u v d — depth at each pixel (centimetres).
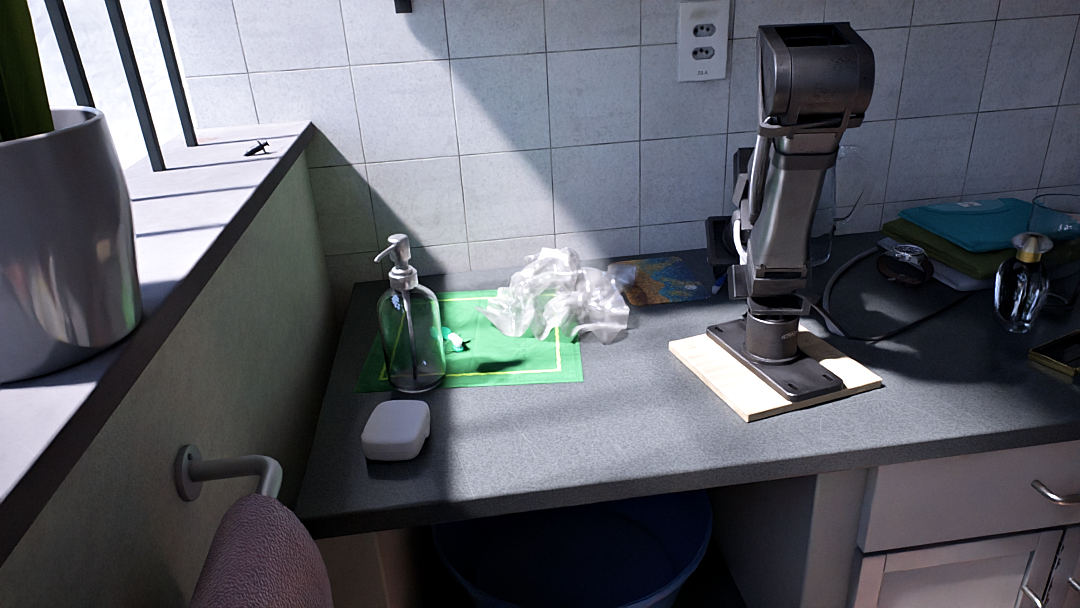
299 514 71.6
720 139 122.7
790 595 94.1
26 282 39.7
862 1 116.3
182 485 55.3
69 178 40.3
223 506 64.7
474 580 117.9
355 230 121.0
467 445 80.4
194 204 73.8
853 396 85.1
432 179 119.1
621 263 125.0
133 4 230.6
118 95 240.8
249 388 75.3
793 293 85.8
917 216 119.0
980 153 130.0
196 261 59.1
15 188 38.1
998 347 93.4
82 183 41.1
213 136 105.0
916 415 81.0
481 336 103.4
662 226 127.8
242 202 73.6
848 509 85.4
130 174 86.8
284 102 111.3
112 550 45.3
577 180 122.4
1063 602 95.1
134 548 48.1
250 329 77.6
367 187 118.3
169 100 243.5
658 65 116.3
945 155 129.2
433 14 108.9
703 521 109.7
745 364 89.6
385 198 119.4
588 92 116.6
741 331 96.1
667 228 128.1
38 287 40.3
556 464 76.5
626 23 113.0
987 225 112.9
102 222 42.6
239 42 107.1
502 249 125.7
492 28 110.8
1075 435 79.7
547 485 73.6
